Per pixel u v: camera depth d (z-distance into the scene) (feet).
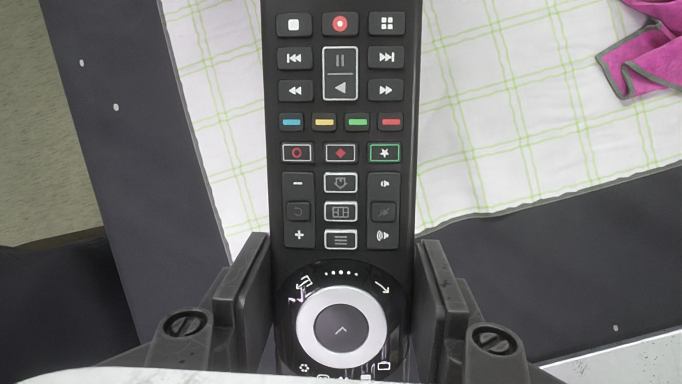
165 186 1.332
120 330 1.691
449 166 1.250
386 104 0.358
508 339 0.282
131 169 1.333
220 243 1.331
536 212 1.239
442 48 1.230
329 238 0.382
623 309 1.235
